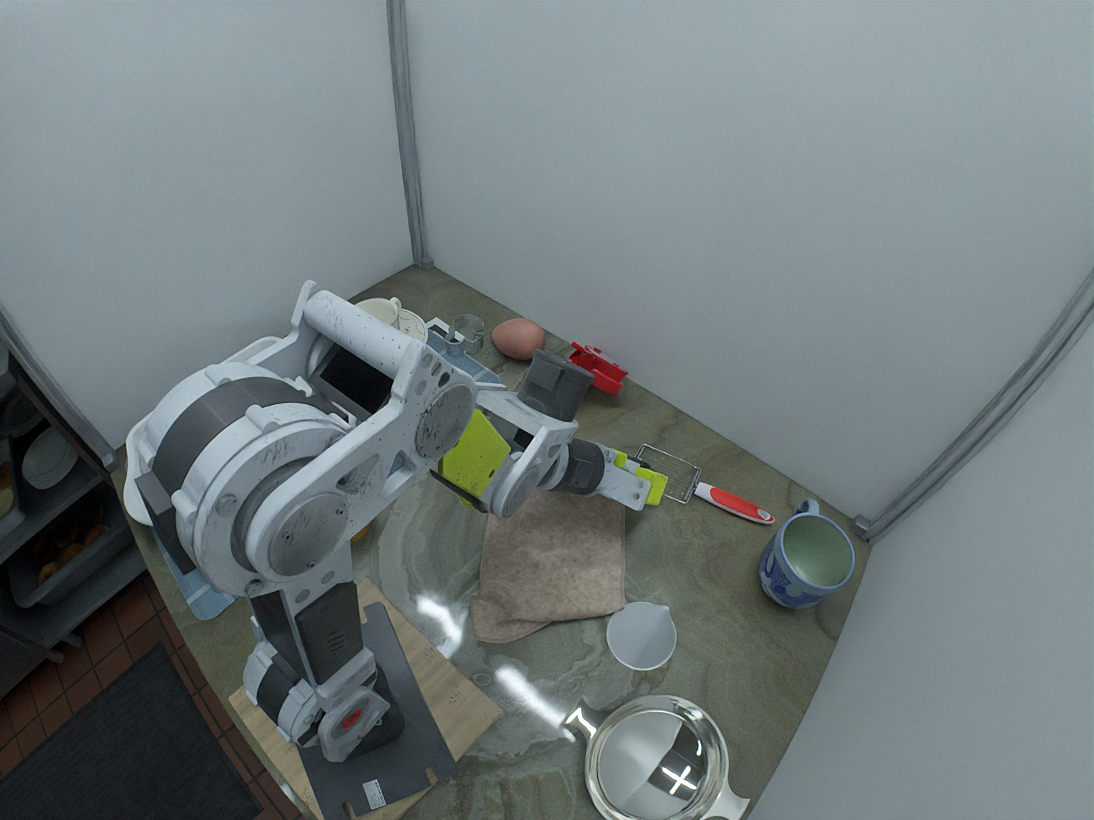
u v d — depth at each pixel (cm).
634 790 33.4
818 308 43.0
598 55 42.0
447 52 53.3
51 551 100.9
